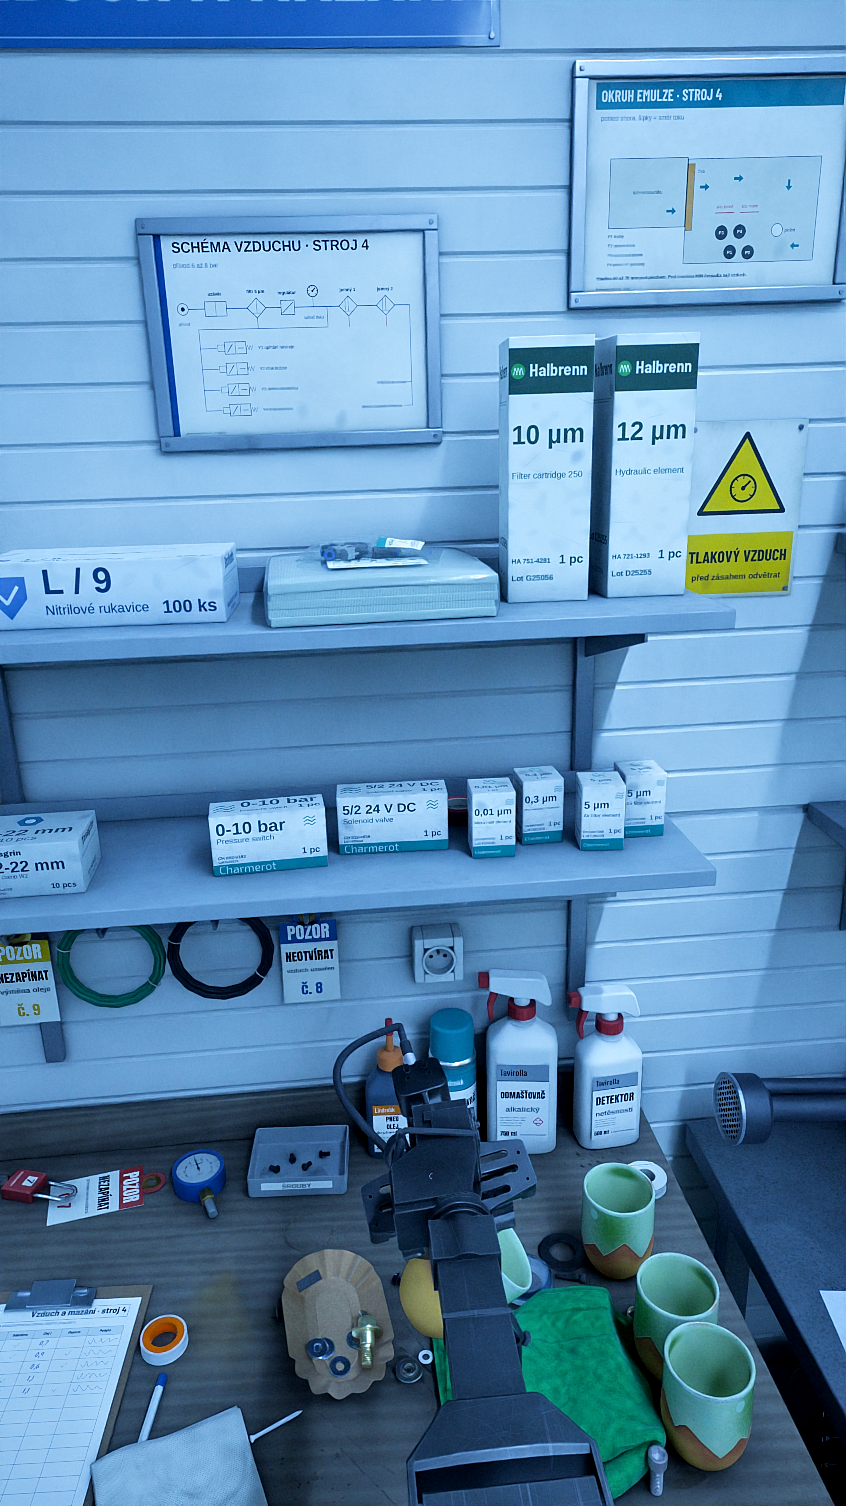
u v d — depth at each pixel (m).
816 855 1.361
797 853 1.357
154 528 1.146
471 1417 0.534
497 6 1.016
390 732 1.249
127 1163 1.362
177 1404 1.023
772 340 1.143
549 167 1.067
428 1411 1.007
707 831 1.334
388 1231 0.823
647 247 1.096
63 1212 1.279
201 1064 1.375
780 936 1.396
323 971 1.306
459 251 1.084
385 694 1.234
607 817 1.089
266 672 1.211
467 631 0.942
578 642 1.220
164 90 1.013
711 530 1.204
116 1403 1.024
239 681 1.211
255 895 1.021
